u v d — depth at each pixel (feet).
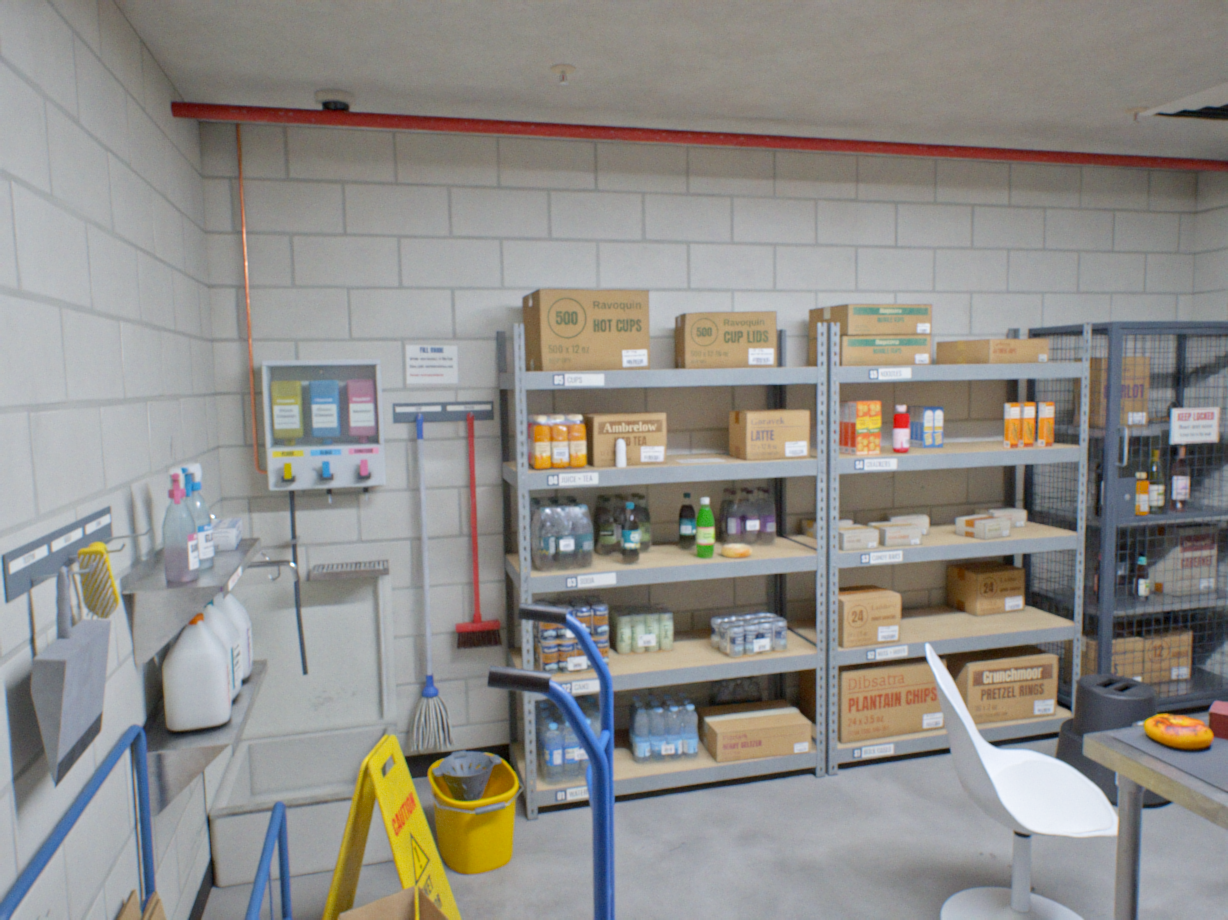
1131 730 5.753
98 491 6.195
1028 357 12.113
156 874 7.252
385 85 9.297
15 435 4.831
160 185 8.373
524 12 7.512
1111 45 8.546
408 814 8.118
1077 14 7.781
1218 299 13.923
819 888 9.060
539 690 4.059
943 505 13.500
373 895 9.088
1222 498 14.000
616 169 11.748
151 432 7.660
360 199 10.953
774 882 9.182
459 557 11.650
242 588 10.963
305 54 8.376
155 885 6.797
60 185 5.694
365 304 11.073
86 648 4.948
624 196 11.807
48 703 4.617
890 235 12.876
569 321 10.385
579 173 11.628
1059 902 8.744
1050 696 12.496
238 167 10.461
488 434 11.608
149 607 6.857
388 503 11.353
